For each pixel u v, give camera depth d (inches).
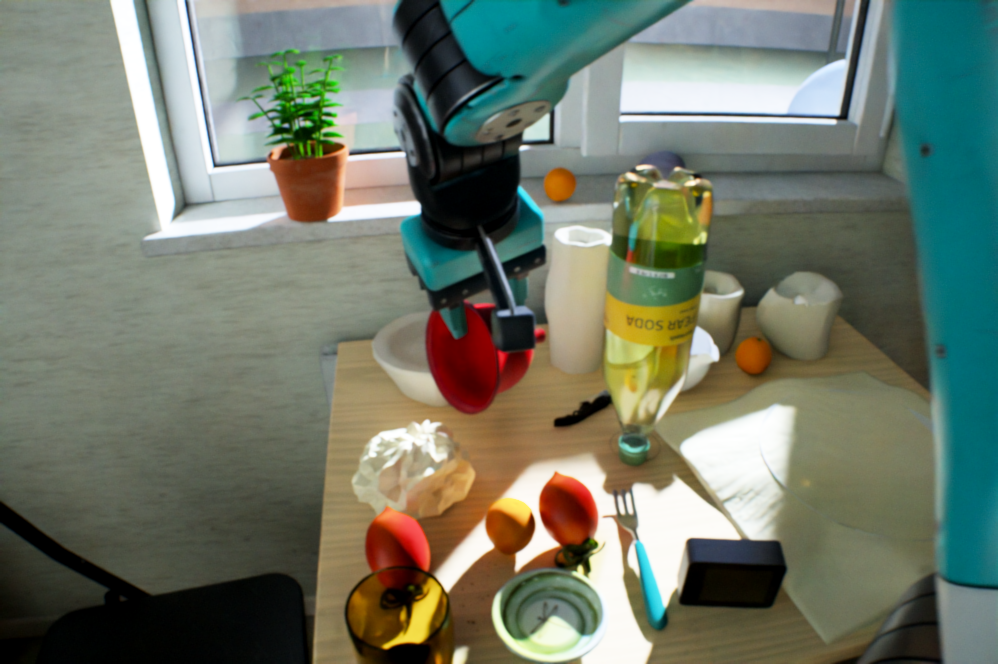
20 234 32.88
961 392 6.18
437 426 25.63
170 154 36.15
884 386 31.93
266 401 41.75
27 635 48.73
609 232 40.01
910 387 32.50
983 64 4.95
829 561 22.15
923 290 6.58
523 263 18.87
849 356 35.27
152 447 41.93
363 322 40.12
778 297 33.86
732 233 41.61
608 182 41.46
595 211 37.84
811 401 29.99
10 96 29.26
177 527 45.99
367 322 40.17
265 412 42.17
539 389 32.54
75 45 28.76
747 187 41.31
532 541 23.88
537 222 17.82
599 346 33.23
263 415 42.26
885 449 27.11
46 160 31.22
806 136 43.00
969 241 5.62
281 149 35.38
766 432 28.01
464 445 28.74
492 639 20.14
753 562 19.80
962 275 5.80
